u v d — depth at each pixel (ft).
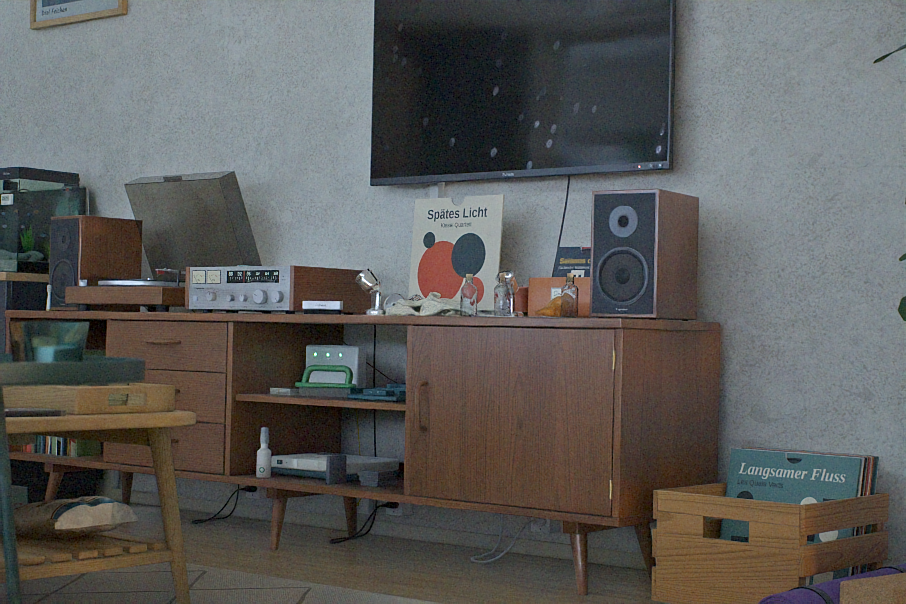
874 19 11.508
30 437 10.961
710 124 12.344
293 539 13.938
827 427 11.655
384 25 14.155
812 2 11.823
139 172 16.658
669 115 12.262
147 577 11.510
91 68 17.212
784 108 11.945
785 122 11.937
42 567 8.834
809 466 11.113
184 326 13.726
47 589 10.891
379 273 14.484
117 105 16.916
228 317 13.350
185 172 16.200
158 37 16.524
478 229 13.178
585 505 11.040
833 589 9.666
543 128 13.016
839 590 9.691
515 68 13.214
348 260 14.733
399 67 14.029
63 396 8.982
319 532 14.461
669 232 11.450
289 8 15.313
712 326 11.911
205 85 16.044
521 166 13.147
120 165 16.858
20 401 9.230
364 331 14.582
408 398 12.104
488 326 12.034
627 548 12.720
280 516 13.245
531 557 13.143
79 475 16.494
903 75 11.357
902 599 8.820
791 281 11.870
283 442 13.854
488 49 13.401
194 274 13.993
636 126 12.446
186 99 16.221
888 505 11.063
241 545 13.477
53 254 15.655
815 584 9.781
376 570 12.236
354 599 10.765
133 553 9.407
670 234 11.466
